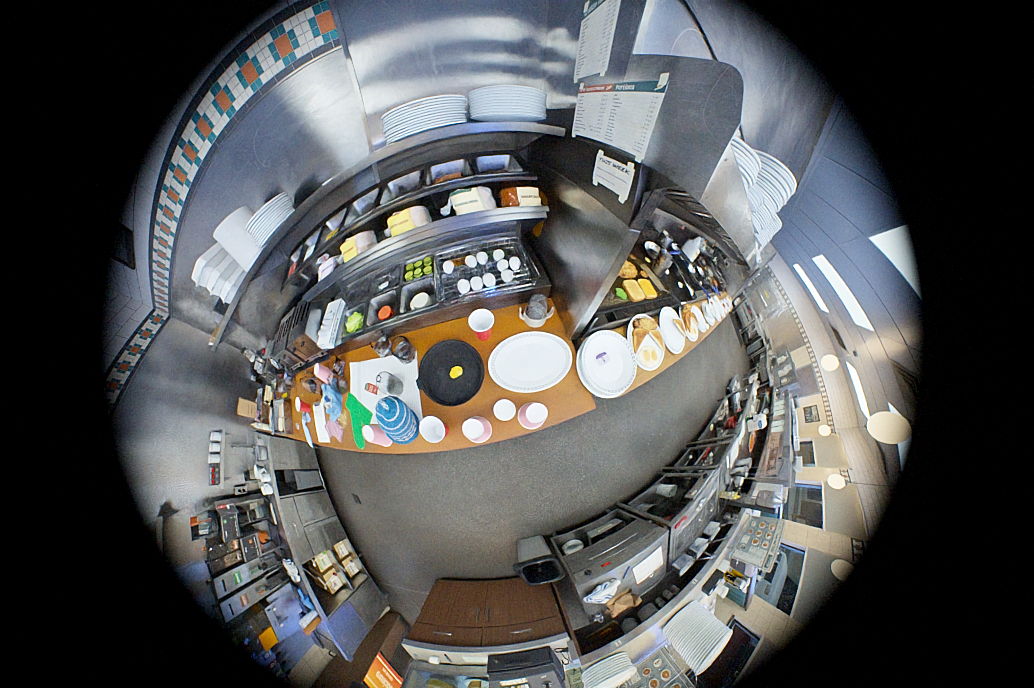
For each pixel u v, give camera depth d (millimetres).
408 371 677
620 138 146
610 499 1090
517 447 1353
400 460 1215
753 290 1362
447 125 200
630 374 651
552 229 614
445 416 620
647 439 1331
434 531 894
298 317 493
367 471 1082
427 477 1182
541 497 1158
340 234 347
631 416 1443
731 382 1356
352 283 744
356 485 952
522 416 575
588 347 693
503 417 603
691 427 1306
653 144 94
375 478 1068
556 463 1295
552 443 1368
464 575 562
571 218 476
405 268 800
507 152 463
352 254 409
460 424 612
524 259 805
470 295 715
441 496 1113
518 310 798
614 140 165
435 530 903
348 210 356
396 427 429
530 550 695
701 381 1551
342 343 619
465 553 780
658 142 81
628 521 687
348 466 1039
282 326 454
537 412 539
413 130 165
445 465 1252
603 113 111
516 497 1159
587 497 1131
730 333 1979
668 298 877
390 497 1003
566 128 253
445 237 782
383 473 1118
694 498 338
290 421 405
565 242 564
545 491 1184
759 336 1239
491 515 1064
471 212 439
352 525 588
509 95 117
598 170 264
